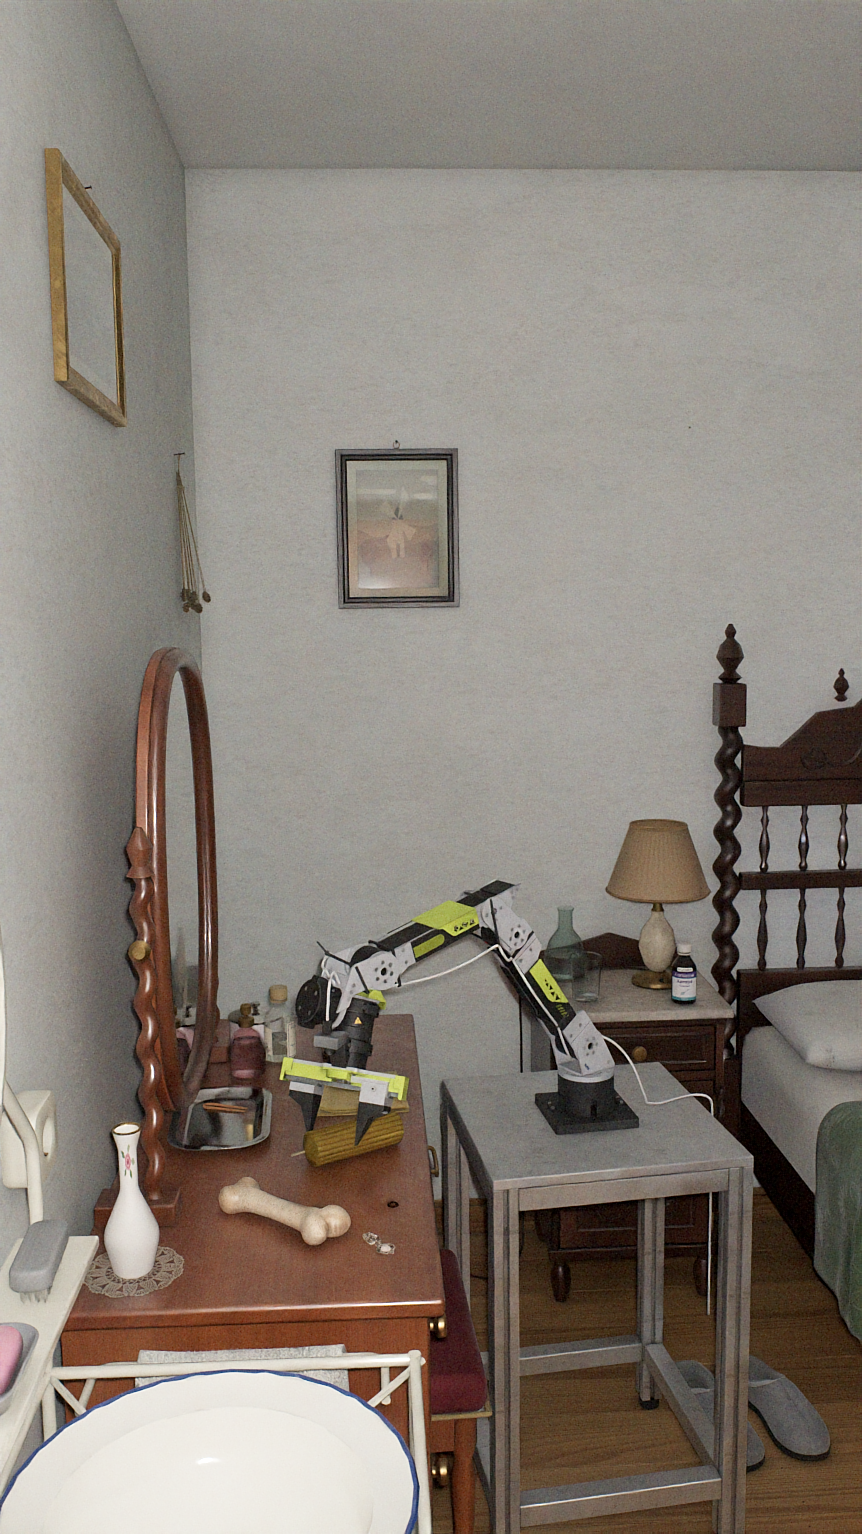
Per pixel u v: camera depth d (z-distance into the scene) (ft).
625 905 9.731
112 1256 4.648
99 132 5.993
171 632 7.923
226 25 6.736
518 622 9.412
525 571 9.366
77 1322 4.453
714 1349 8.343
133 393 6.770
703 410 9.281
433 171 8.970
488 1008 9.782
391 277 9.049
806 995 8.992
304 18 6.672
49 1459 3.531
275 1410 3.788
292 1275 4.692
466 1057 9.823
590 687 9.501
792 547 9.443
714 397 9.273
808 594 9.494
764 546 9.432
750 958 9.837
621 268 9.122
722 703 9.262
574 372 9.199
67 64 5.351
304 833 9.534
